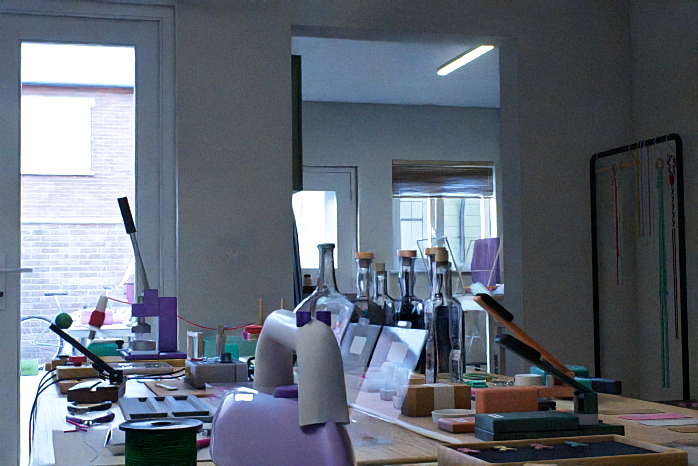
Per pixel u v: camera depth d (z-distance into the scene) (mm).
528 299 4628
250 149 4335
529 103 4680
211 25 4320
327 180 9452
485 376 2118
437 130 9693
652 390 4648
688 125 4386
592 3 4791
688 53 4386
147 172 4314
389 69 8081
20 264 4166
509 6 4680
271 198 4347
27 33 4218
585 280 4706
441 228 9790
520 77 4675
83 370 1930
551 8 4735
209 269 4264
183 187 4254
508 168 4771
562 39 4741
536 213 4660
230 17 4343
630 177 4794
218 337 1936
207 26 4315
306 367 788
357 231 9478
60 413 1557
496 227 9796
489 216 9784
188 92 4280
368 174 9494
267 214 4339
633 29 4805
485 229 9906
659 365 4595
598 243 4733
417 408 1456
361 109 9510
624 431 1222
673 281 4492
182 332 4221
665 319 4131
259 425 850
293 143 5569
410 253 2353
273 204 4348
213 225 4278
